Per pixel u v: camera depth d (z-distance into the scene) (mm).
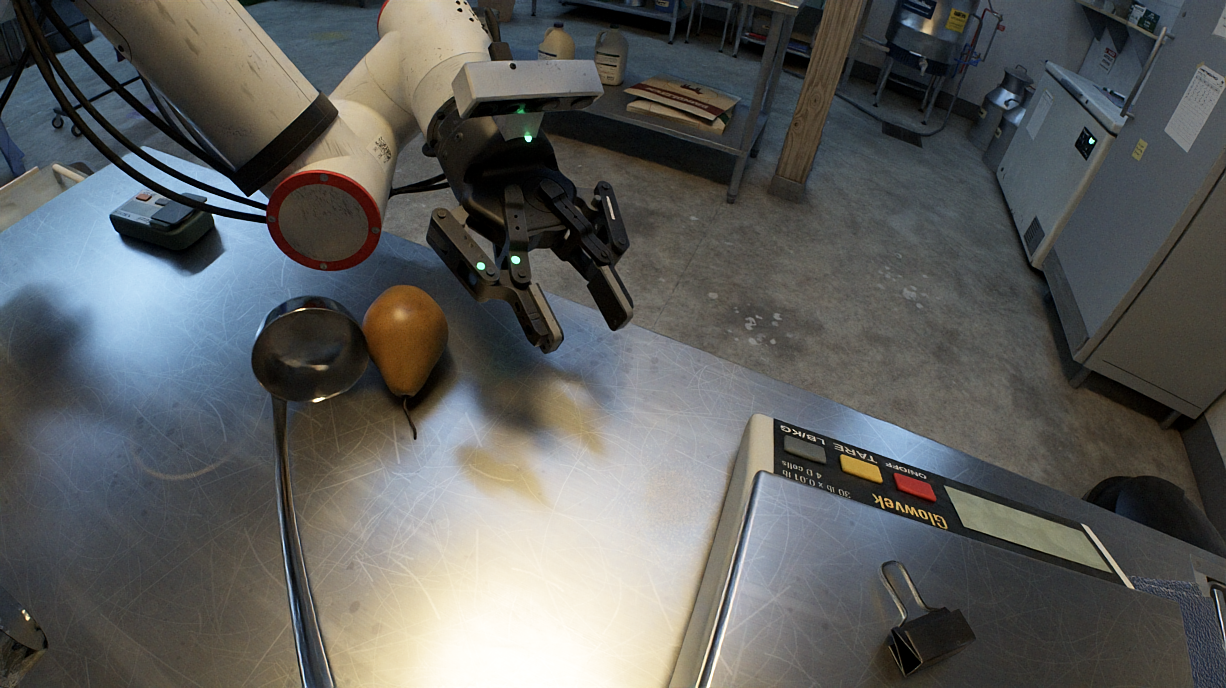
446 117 362
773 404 433
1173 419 1642
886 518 254
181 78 263
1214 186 1142
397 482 353
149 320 427
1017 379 1812
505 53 311
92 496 305
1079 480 1491
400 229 2063
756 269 2095
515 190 346
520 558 327
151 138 2537
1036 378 1828
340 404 392
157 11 235
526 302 326
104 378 376
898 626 206
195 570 288
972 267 2329
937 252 2376
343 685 259
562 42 2423
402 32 378
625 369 445
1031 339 1997
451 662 277
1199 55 1190
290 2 4787
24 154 2337
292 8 4589
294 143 313
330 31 3970
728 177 2609
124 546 287
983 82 3840
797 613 218
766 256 2165
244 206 562
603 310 364
